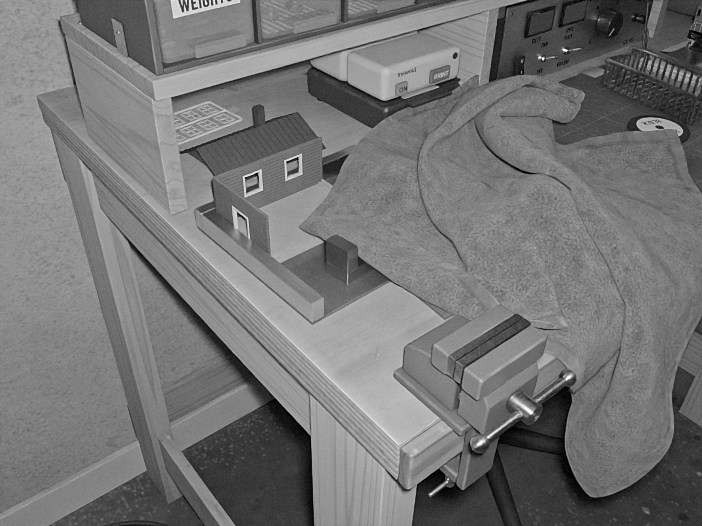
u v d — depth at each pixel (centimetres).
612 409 56.9
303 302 51.6
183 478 111.4
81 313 106.4
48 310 102.3
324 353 49.7
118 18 57.6
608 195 64.7
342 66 77.2
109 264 92.7
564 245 53.7
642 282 53.4
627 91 85.1
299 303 52.2
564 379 43.7
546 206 54.8
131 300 98.1
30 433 111.4
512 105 63.0
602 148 72.0
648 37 105.1
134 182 68.5
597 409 59.7
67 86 87.8
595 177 69.1
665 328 56.8
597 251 54.4
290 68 92.9
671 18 112.9
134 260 107.9
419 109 76.5
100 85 65.9
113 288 95.1
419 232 60.3
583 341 50.9
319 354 49.6
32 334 102.6
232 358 131.8
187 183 68.5
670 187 67.7
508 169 67.4
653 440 58.5
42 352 105.3
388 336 51.2
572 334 50.7
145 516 124.8
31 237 94.8
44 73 85.2
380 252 54.9
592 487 63.5
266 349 59.8
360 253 55.2
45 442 114.4
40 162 90.4
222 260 58.4
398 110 75.1
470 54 82.4
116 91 62.8
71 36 67.4
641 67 91.0
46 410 111.2
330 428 52.4
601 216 53.6
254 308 53.8
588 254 54.0
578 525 124.3
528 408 41.3
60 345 106.8
